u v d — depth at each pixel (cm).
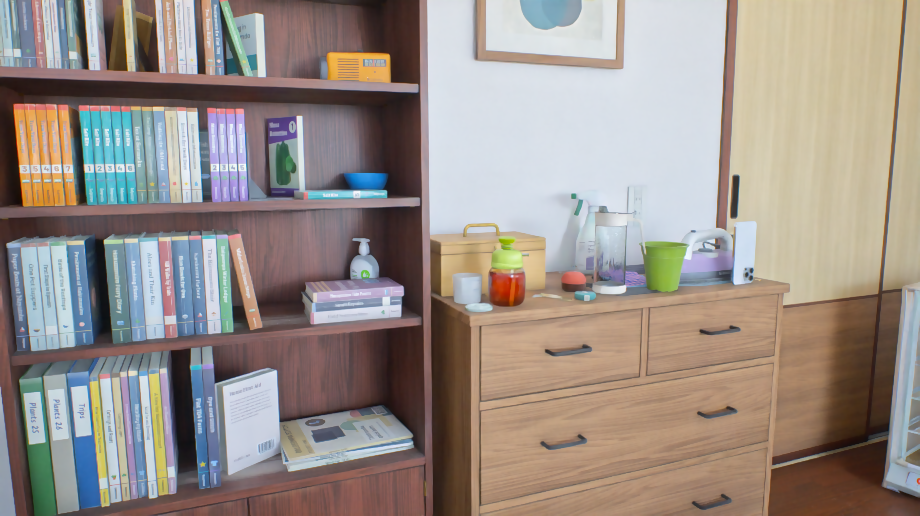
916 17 235.7
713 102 198.7
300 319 136.5
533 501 141.6
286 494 131.1
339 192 131.1
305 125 151.1
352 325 132.5
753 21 201.8
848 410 244.2
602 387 144.7
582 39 176.2
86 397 117.9
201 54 140.6
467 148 169.4
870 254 237.4
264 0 144.1
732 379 159.7
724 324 156.2
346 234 158.3
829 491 214.1
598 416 145.2
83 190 121.5
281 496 130.8
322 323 132.8
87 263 117.2
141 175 116.2
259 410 138.4
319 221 155.3
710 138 200.1
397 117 146.3
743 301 157.6
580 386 142.4
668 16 188.2
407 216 143.6
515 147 174.7
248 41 133.2
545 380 138.4
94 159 113.6
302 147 140.1
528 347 135.7
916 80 240.1
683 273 161.2
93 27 111.2
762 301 160.1
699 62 194.6
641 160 191.2
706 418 154.1
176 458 134.7
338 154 155.0
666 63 190.1
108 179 114.7
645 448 151.8
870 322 242.4
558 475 143.1
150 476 123.6
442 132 166.2
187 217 143.9
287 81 121.3
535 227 180.4
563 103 178.6
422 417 142.0
